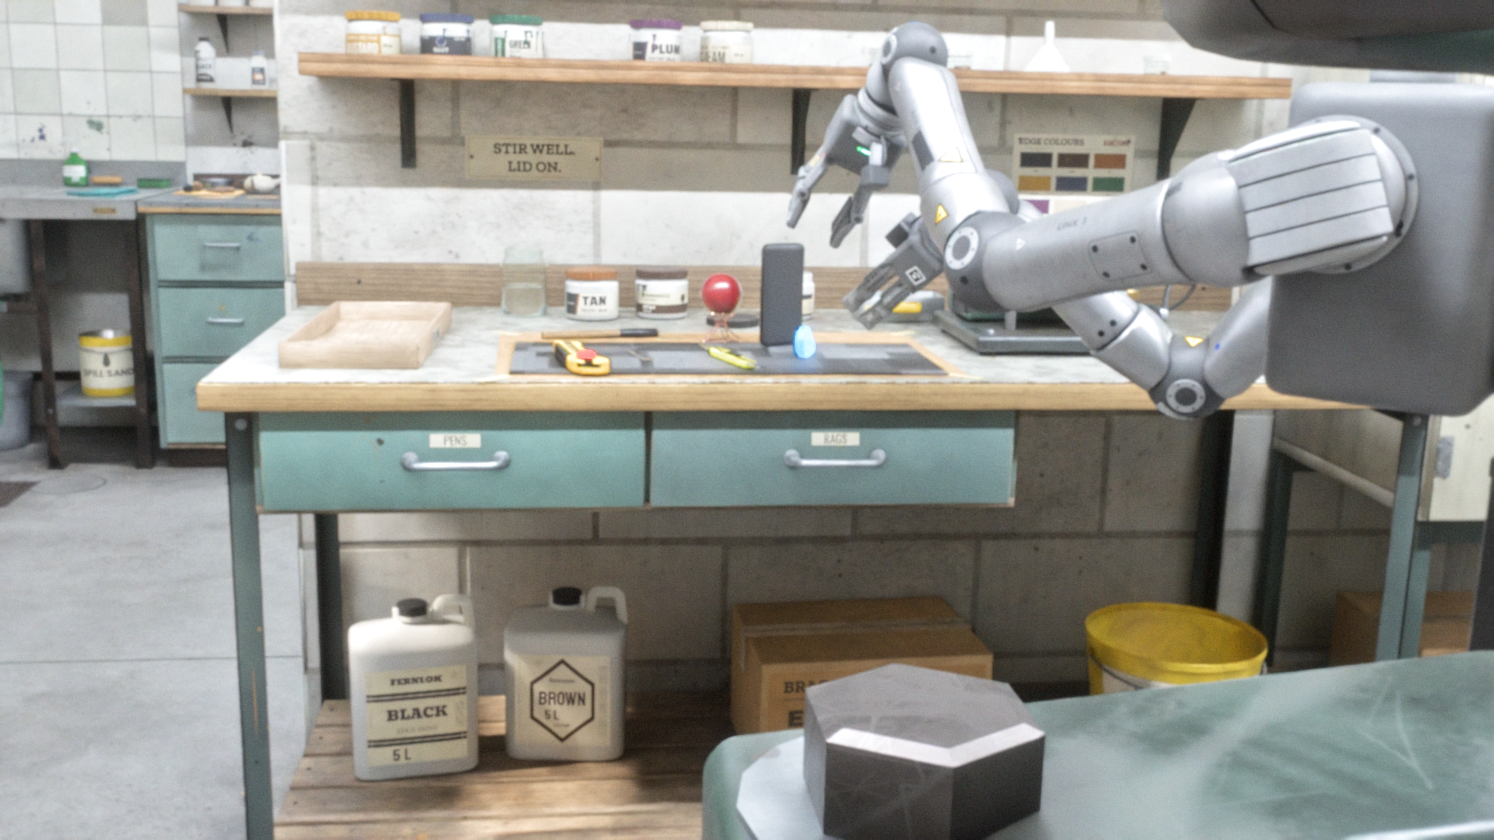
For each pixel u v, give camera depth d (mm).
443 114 2297
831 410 1799
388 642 2099
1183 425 2554
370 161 2300
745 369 1832
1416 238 1140
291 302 2331
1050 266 1267
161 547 3831
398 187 2313
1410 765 200
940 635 2214
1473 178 1110
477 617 2478
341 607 2411
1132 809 194
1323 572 2646
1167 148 2429
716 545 2502
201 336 4521
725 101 2343
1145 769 204
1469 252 1121
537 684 2176
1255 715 218
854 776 189
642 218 2368
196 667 3042
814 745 198
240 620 1798
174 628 3259
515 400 1739
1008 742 190
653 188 2360
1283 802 193
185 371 4538
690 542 2496
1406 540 1961
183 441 4583
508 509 1797
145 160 5010
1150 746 211
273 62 4999
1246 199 1091
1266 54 263
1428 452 2087
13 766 2582
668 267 2288
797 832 192
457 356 1895
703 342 2029
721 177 2369
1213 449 2532
